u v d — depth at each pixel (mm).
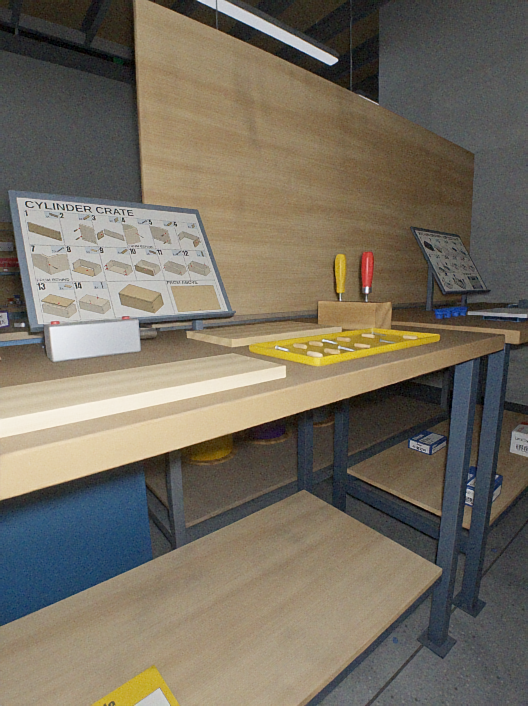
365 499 1393
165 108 987
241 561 995
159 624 800
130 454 320
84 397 348
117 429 311
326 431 2040
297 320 1228
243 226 1193
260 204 1222
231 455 1744
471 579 1089
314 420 2149
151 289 836
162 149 999
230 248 1174
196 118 1046
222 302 932
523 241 2421
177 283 881
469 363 837
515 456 1553
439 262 1562
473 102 2535
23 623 793
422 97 2815
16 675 675
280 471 1609
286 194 1284
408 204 1743
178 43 982
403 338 770
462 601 1119
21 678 670
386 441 1986
